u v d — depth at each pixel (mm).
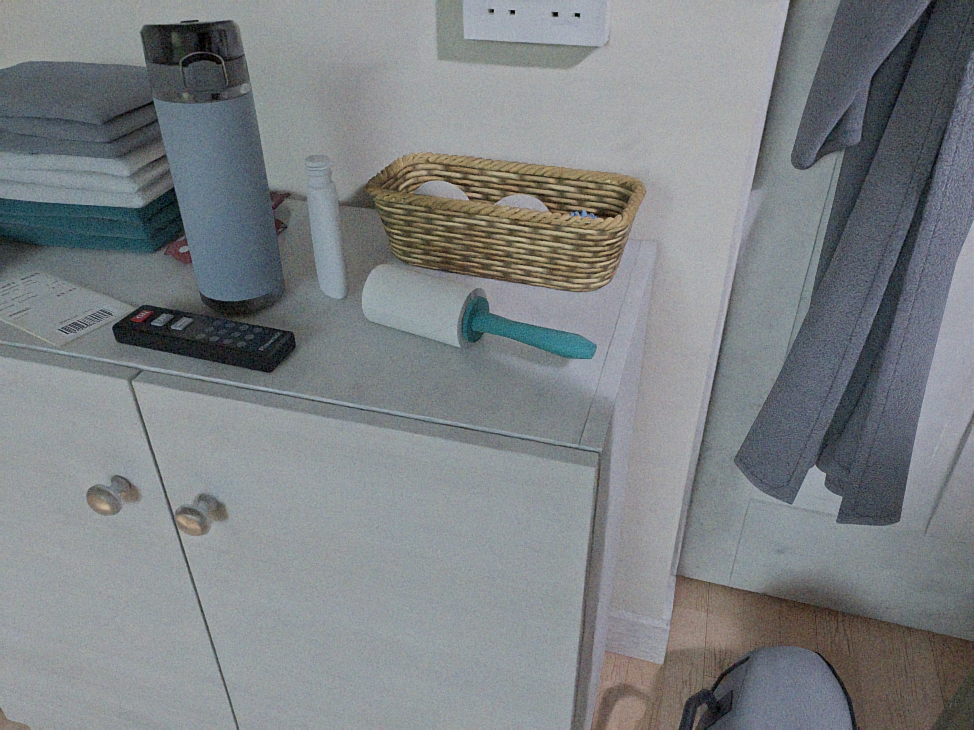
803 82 928
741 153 822
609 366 668
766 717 984
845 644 1313
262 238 710
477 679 746
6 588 912
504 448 580
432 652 743
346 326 725
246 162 669
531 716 753
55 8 961
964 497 1168
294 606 768
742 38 764
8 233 868
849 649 1305
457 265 803
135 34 949
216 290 720
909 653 1300
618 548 1185
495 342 701
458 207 750
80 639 929
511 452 578
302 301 765
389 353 686
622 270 820
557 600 652
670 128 828
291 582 747
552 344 639
